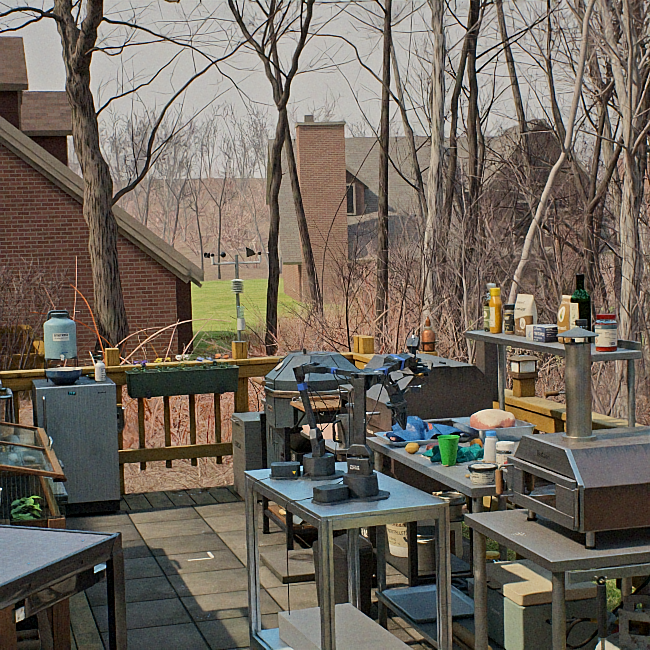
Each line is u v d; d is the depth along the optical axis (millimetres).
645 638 3927
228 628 5771
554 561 3637
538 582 4606
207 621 5886
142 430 8871
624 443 3858
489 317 5443
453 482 4456
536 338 4915
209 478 10226
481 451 4837
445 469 4644
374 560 6302
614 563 3688
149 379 8601
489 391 5752
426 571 5830
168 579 6639
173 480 10204
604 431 4094
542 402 6349
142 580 6623
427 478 5696
